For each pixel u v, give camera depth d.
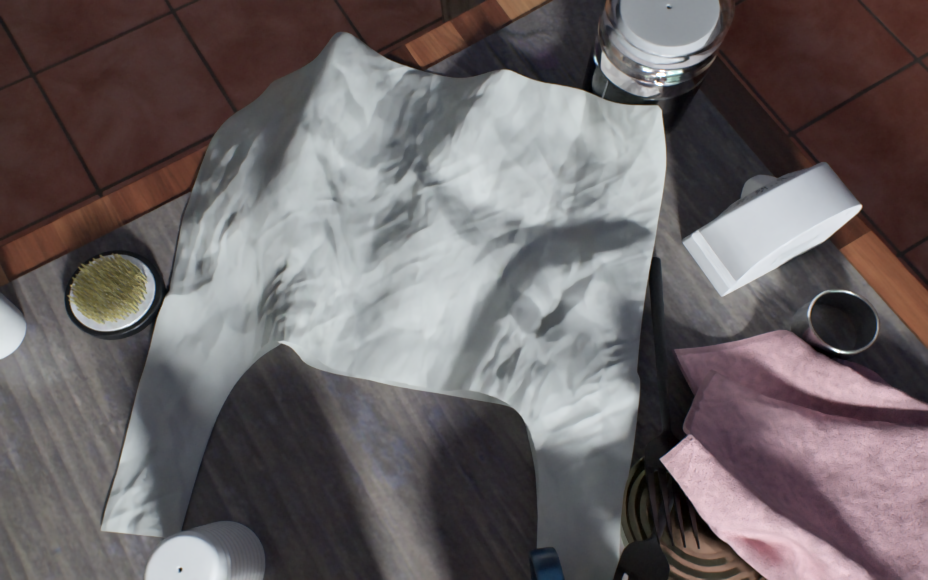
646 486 0.480
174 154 1.618
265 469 0.516
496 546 0.500
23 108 1.648
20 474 0.515
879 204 1.579
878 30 1.708
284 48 1.698
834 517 0.480
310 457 0.518
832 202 0.480
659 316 0.526
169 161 1.611
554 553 0.443
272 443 0.521
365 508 0.508
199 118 1.643
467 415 0.527
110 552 0.500
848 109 1.648
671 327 0.547
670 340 0.544
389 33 1.712
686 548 0.459
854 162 1.609
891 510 0.483
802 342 0.523
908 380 0.535
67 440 0.522
